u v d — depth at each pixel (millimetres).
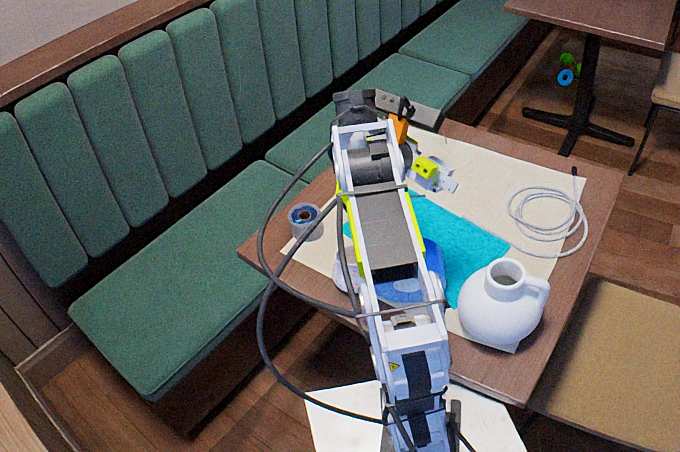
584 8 2071
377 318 436
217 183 1582
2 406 560
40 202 923
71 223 1021
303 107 1941
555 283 915
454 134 1344
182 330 991
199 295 1098
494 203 1118
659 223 1937
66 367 1109
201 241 1264
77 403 1006
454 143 1308
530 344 788
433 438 543
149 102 1214
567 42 3351
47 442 636
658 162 2289
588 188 1161
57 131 964
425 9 2524
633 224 1942
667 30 1910
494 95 2648
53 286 951
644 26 1938
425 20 2705
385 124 663
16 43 996
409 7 2379
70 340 1139
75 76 1021
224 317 1056
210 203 1402
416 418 550
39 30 1055
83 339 1189
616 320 1096
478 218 1076
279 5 1612
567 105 2719
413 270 514
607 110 2676
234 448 1030
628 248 1827
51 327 1090
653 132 2498
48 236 942
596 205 1110
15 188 859
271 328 1298
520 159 1258
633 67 3076
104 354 878
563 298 881
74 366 1126
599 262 1772
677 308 1111
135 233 1279
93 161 1069
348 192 561
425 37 2415
